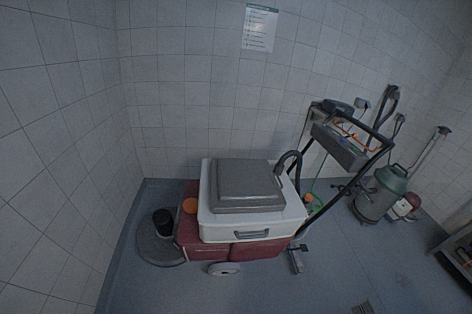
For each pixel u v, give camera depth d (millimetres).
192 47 841
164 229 850
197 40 819
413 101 1179
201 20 749
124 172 1026
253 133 1260
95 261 603
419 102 1190
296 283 857
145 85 936
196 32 789
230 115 1149
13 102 256
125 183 1038
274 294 798
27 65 275
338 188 1713
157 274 825
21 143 294
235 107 1116
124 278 750
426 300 616
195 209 789
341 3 697
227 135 1245
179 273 859
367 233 1185
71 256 457
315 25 797
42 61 321
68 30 385
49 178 404
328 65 967
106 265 686
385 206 1060
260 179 715
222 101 1079
